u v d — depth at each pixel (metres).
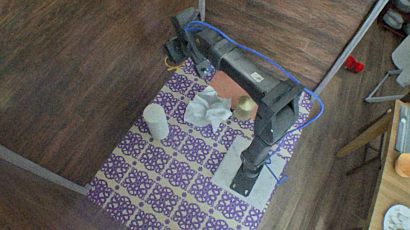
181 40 0.655
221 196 0.830
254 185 0.838
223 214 0.803
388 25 2.398
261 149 0.616
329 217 1.583
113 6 0.537
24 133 0.475
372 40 2.387
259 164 0.717
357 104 2.003
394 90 2.086
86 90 0.605
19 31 0.359
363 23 0.621
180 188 0.841
